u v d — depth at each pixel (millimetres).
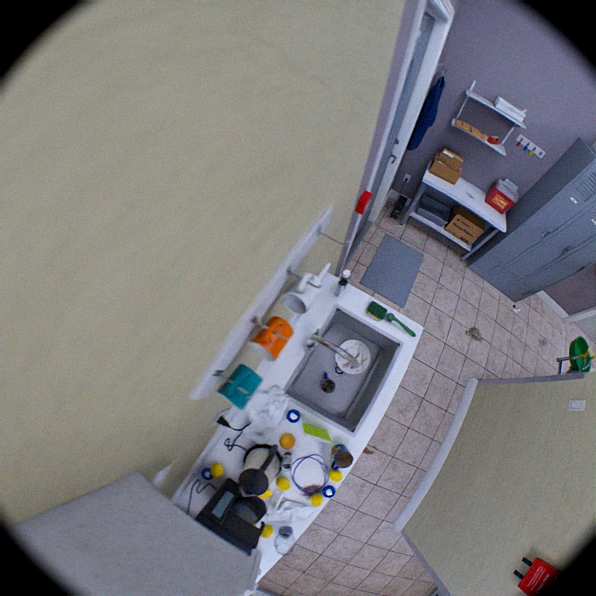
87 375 146
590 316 1583
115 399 194
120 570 95
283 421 860
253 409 854
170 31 59
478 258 1964
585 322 1705
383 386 925
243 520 545
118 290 151
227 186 210
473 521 720
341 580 1047
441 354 1841
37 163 52
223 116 146
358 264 2172
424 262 2189
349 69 237
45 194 65
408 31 274
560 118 625
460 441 1356
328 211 545
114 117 76
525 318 1942
